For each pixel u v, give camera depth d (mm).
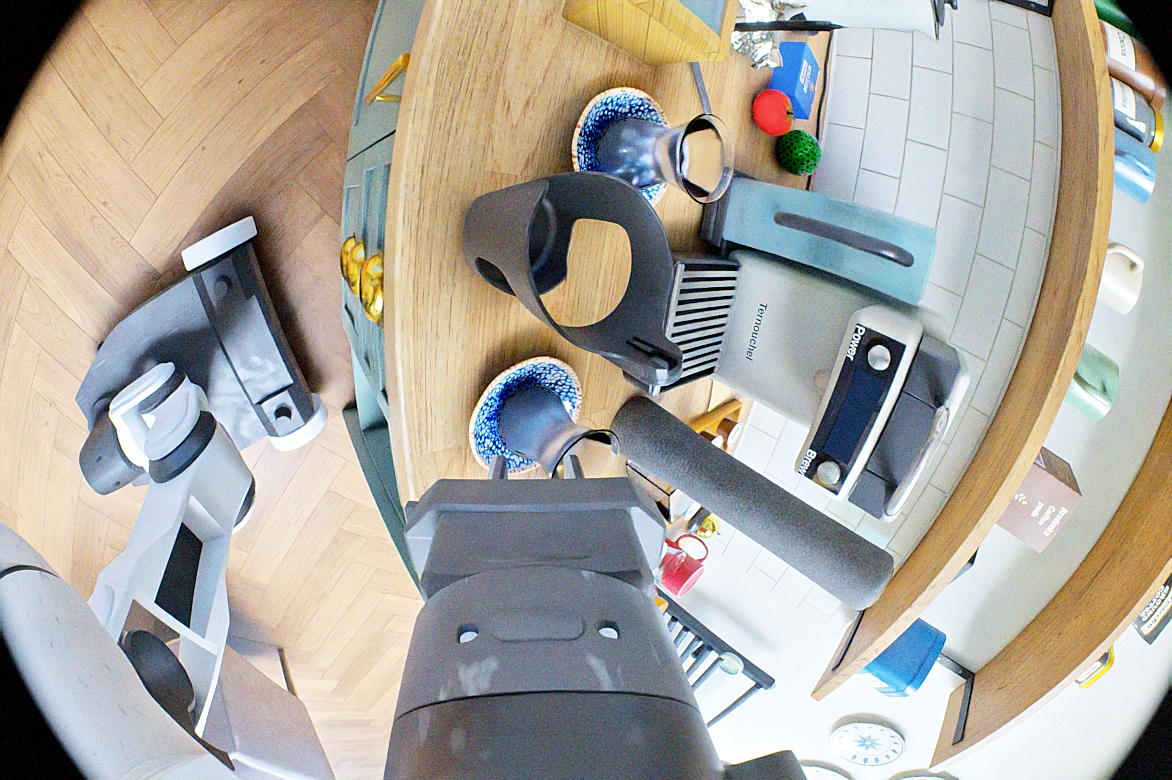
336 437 1082
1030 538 265
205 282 513
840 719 621
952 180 375
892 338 217
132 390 389
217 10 283
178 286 488
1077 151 151
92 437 317
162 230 481
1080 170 152
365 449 935
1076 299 182
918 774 412
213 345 599
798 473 297
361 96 568
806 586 692
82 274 319
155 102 305
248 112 518
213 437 355
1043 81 174
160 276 521
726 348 436
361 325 597
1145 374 157
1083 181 149
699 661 826
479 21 166
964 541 306
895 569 548
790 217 278
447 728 54
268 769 441
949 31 262
